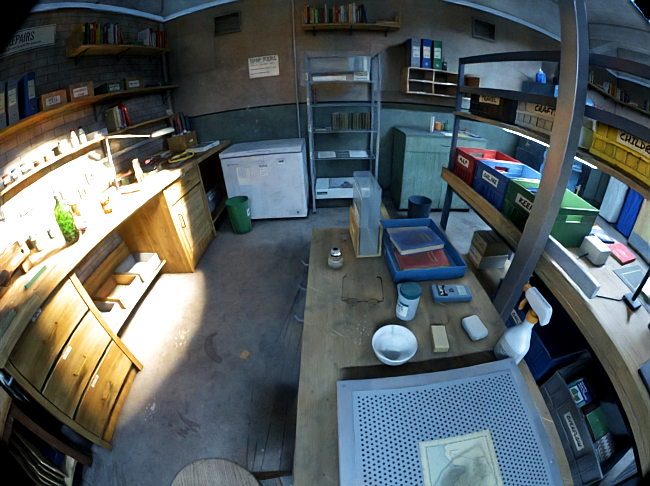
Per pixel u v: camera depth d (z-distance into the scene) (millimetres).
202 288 1990
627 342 436
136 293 1669
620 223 2580
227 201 2632
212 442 1001
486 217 1145
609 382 413
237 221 2619
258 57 2404
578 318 570
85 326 906
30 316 543
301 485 361
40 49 558
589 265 766
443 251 981
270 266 2232
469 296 743
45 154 987
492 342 617
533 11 1836
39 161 861
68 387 687
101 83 1389
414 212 2591
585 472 424
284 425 1117
